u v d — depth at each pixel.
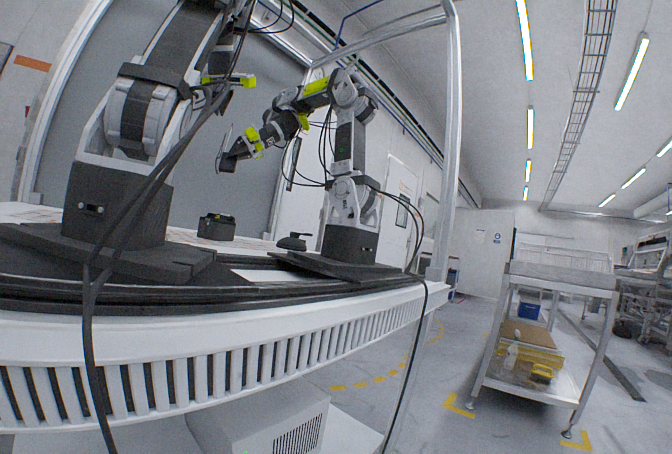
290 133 0.596
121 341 0.084
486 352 1.106
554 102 2.656
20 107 0.426
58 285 0.064
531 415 0.933
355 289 0.305
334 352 0.208
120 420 0.067
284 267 0.394
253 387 0.137
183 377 0.099
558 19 1.378
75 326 0.072
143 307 0.113
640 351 1.490
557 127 3.205
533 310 2.394
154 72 0.134
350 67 0.432
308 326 0.182
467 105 3.597
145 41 0.536
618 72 1.494
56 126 0.377
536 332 1.812
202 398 0.107
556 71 2.081
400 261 3.582
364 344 0.251
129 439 0.341
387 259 3.260
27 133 0.365
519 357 1.329
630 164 3.020
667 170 2.380
